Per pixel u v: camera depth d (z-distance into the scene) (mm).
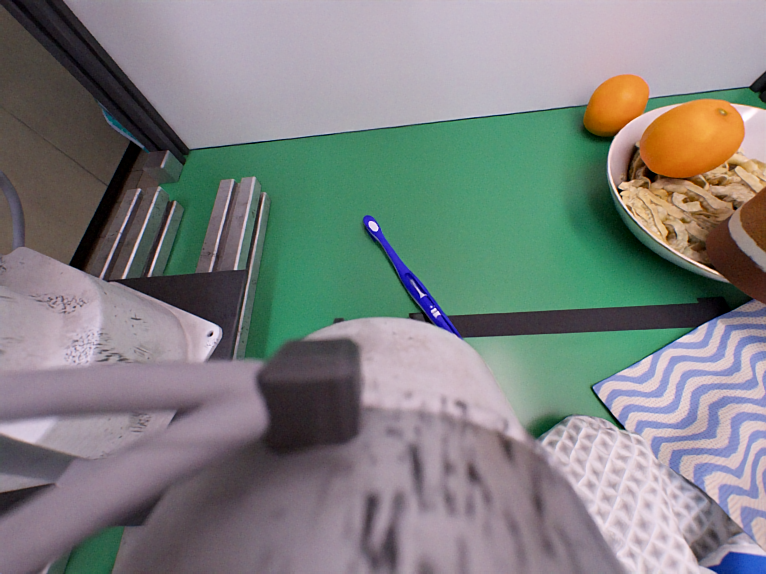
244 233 282
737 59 322
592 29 292
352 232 317
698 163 221
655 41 303
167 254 324
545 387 233
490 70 324
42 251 1065
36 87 1081
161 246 317
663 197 252
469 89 342
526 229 297
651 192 255
